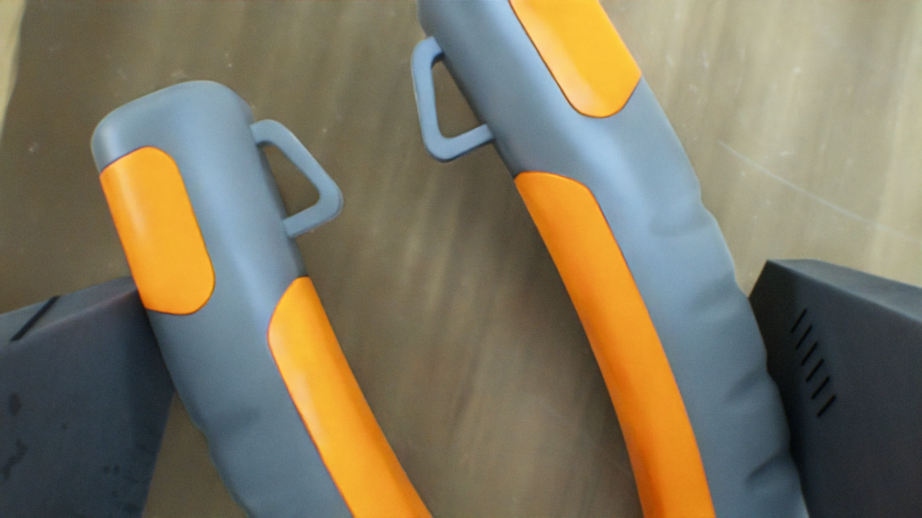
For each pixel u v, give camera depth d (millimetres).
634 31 108
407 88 109
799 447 84
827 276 80
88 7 112
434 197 108
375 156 109
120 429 81
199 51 111
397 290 108
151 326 89
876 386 67
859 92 105
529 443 105
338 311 108
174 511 107
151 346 89
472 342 107
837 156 105
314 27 111
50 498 67
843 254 104
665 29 107
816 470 79
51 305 77
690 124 106
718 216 106
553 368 106
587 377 105
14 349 62
